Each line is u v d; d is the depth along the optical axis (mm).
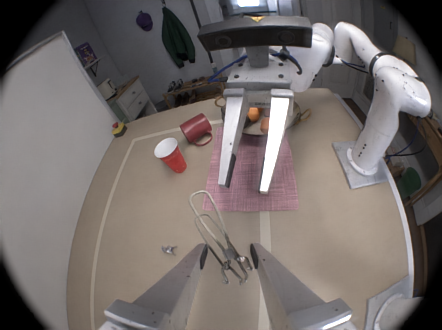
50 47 259
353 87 1525
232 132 156
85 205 573
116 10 847
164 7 947
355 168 361
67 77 447
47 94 353
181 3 954
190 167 540
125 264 379
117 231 455
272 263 91
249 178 459
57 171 455
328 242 302
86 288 329
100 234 461
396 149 886
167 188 512
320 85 1633
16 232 178
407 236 205
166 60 1541
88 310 270
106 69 1353
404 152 847
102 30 1015
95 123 697
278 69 157
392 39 453
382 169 335
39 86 291
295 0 890
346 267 250
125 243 423
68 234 458
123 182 585
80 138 597
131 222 465
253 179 454
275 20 105
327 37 232
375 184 333
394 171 858
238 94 165
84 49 868
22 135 253
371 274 208
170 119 761
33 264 208
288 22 100
